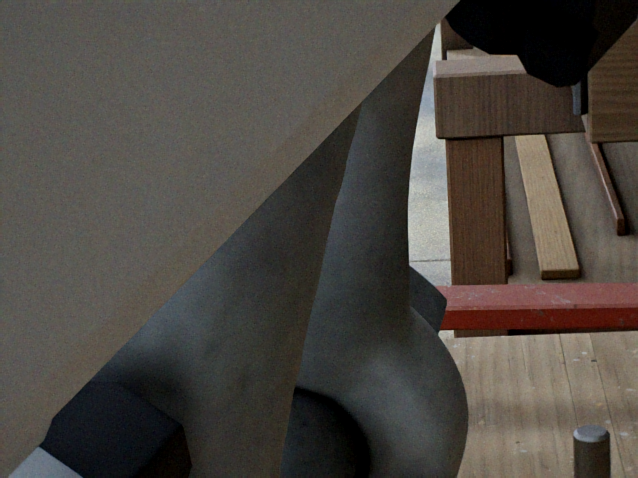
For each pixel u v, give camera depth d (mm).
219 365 137
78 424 128
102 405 129
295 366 145
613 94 1429
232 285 135
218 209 93
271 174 98
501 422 1074
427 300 240
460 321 1022
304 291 141
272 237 136
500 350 1187
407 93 201
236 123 90
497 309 1016
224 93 88
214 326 136
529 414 1083
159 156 85
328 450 218
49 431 127
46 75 74
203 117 87
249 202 97
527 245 2061
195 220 92
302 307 141
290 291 139
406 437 221
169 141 85
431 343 221
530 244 2063
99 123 79
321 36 93
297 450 214
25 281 81
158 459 127
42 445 127
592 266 1975
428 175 4390
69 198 80
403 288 213
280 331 140
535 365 1158
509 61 1764
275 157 96
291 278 138
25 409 87
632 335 1197
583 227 2112
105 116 80
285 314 139
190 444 140
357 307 209
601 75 1424
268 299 137
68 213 81
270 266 136
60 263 83
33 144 76
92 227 83
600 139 1442
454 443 223
